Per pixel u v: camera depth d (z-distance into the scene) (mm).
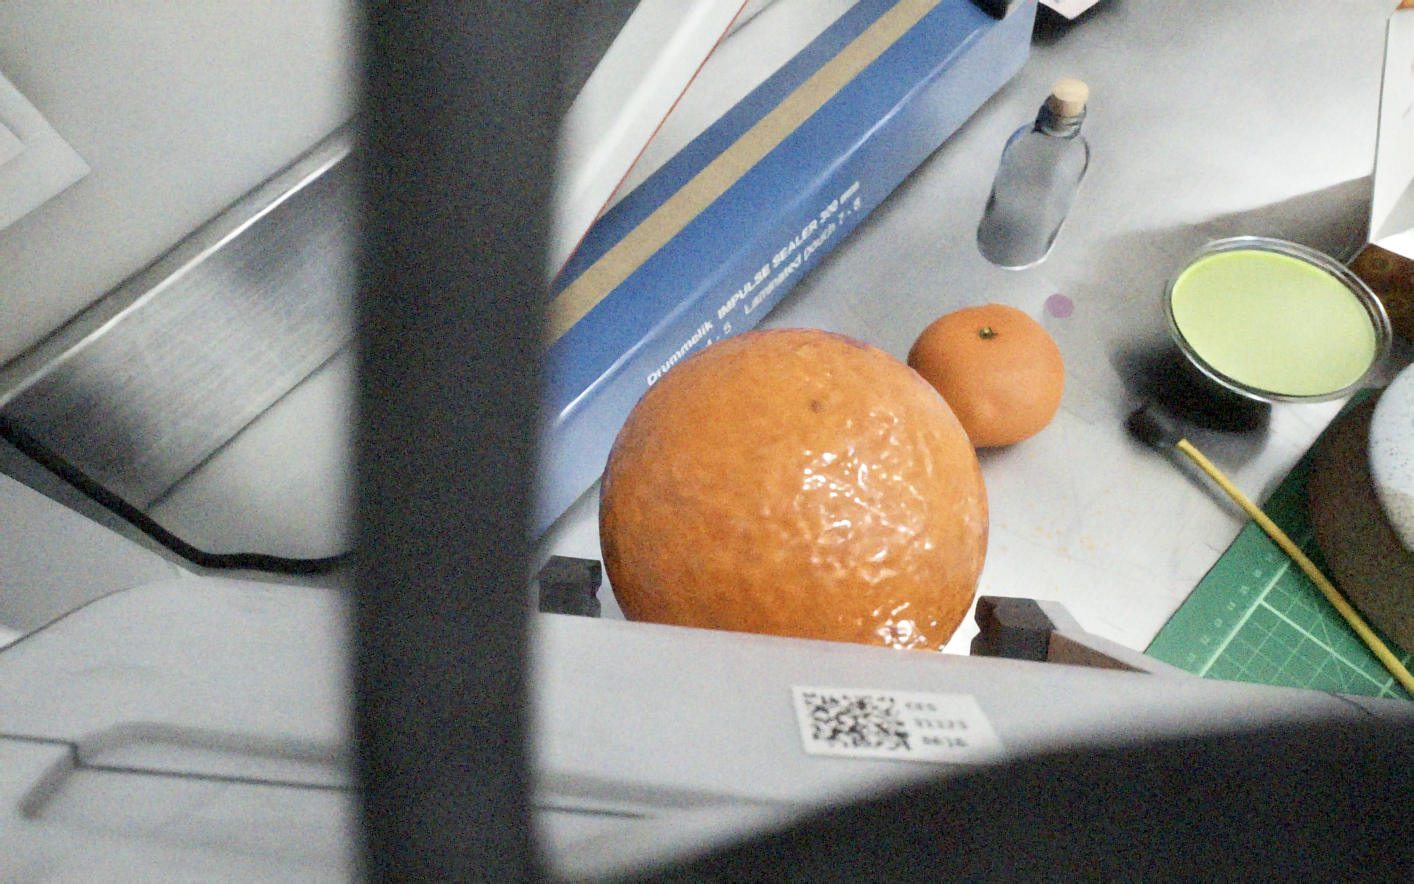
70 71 298
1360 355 353
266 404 436
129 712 86
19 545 198
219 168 359
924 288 435
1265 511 356
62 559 213
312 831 73
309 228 394
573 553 383
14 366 340
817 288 442
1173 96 483
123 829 72
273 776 80
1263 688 105
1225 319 367
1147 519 363
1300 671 324
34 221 317
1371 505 316
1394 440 313
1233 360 358
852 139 404
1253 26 504
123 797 76
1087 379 399
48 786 76
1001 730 91
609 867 53
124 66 309
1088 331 412
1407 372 327
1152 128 473
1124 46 508
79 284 343
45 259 328
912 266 442
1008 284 431
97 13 294
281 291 402
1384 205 369
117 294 354
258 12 333
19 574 186
